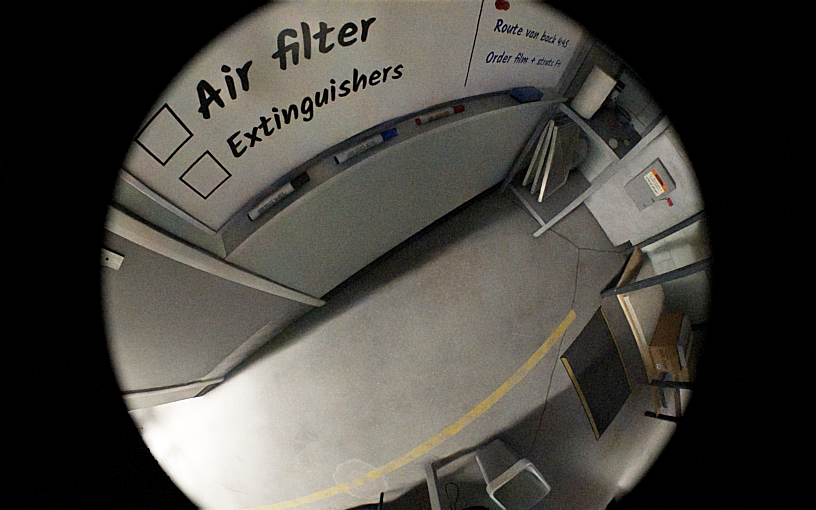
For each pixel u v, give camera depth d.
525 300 1.067
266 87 0.160
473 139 0.587
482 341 1.016
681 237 0.605
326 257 0.696
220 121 0.153
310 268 0.683
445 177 0.723
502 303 1.063
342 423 0.904
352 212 0.575
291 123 0.235
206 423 0.823
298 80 0.179
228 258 0.284
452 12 0.156
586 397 0.906
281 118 0.216
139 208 0.130
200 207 0.225
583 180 1.171
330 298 1.058
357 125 0.316
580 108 0.479
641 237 0.969
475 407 0.931
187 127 0.121
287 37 0.113
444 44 0.220
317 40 0.139
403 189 0.635
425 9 0.143
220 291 0.435
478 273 1.101
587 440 0.828
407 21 0.159
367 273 1.096
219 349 0.655
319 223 0.519
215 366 0.739
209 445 0.776
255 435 0.847
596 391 0.910
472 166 0.764
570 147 0.862
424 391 0.955
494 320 1.042
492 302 1.064
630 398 0.873
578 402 0.908
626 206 0.908
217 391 0.897
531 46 0.257
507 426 0.898
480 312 1.052
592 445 0.811
